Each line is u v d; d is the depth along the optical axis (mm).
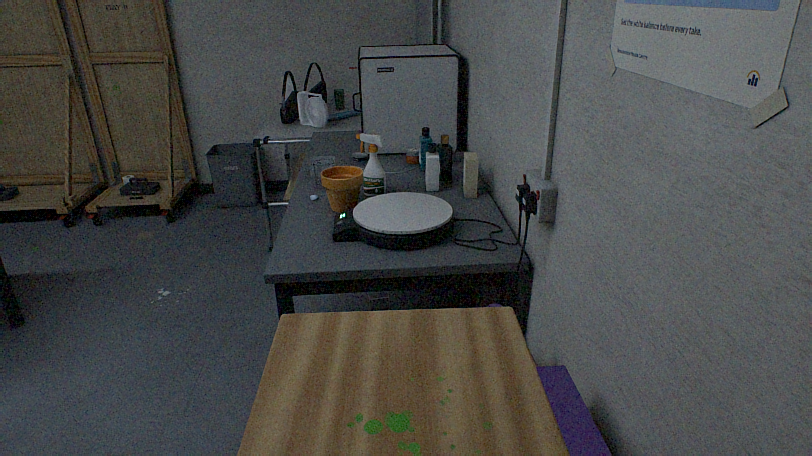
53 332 2517
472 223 1702
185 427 1957
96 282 2937
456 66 2255
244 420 1982
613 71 939
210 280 2930
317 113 3094
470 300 2249
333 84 3885
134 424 1976
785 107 553
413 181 2071
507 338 462
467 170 1862
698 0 691
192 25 3667
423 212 1629
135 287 2879
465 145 2481
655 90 807
